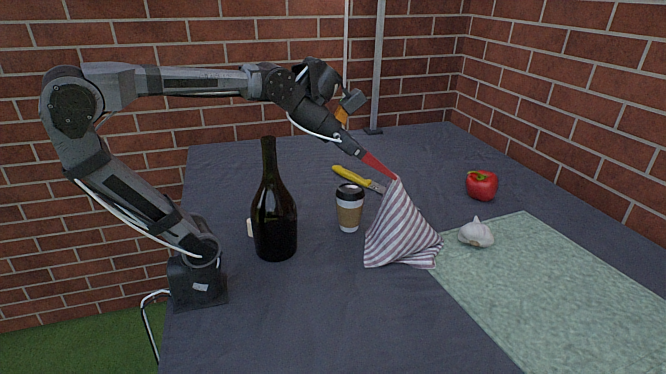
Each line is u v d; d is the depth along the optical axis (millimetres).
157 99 1295
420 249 763
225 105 1371
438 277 718
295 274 729
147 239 1534
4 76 1140
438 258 767
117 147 1331
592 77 994
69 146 437
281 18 1287
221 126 1403
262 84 557
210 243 598
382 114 1535
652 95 861
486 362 562
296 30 1319
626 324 621
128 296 1637
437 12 1399
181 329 612
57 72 428
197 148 1273
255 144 1307
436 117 1617
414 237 744
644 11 855
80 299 1576
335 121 641
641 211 918
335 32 1361
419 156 1226
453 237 831
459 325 623
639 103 890
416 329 615
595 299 670
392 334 606
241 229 859
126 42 1190
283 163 1172
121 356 1451
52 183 1325
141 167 1389
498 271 734
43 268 1464
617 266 755
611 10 925
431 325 622
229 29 1257
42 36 1121
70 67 454
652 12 840
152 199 531
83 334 1540
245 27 1268
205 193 1004
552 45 1099
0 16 1071
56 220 1391
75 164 456
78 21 1129
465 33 1471
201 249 593
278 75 562
